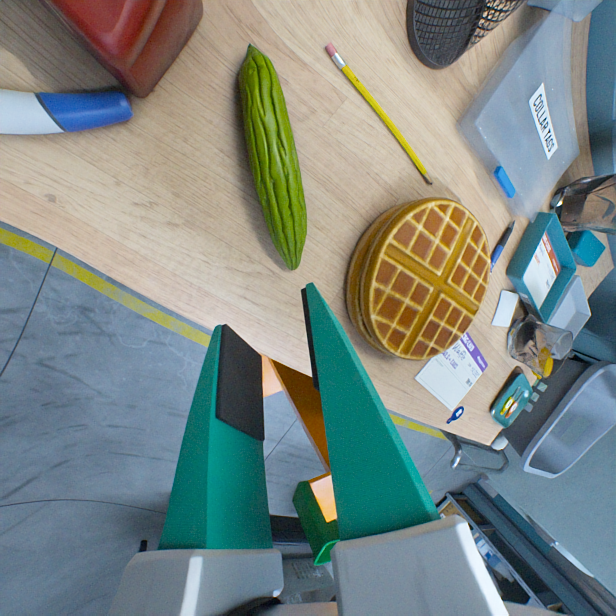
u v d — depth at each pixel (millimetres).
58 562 1343
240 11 182
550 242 405
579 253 417
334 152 251
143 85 164
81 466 1182
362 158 261
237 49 189
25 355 932
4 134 166
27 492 1137
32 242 820
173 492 62
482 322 406
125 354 1093
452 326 327
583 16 242
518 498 1056
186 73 184
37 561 1295
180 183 218
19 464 1077
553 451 854
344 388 61
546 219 350
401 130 262
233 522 60
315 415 848
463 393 450
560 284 434
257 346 295
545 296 446
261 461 84
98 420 1137
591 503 920
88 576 1454
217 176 227
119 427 1187
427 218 266
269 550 65
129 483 1314
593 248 426
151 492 1384
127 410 1175
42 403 1016
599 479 927
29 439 1051
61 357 986
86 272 927
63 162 178
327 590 1593
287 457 1593
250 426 84
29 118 156
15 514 1159
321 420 826
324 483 598
